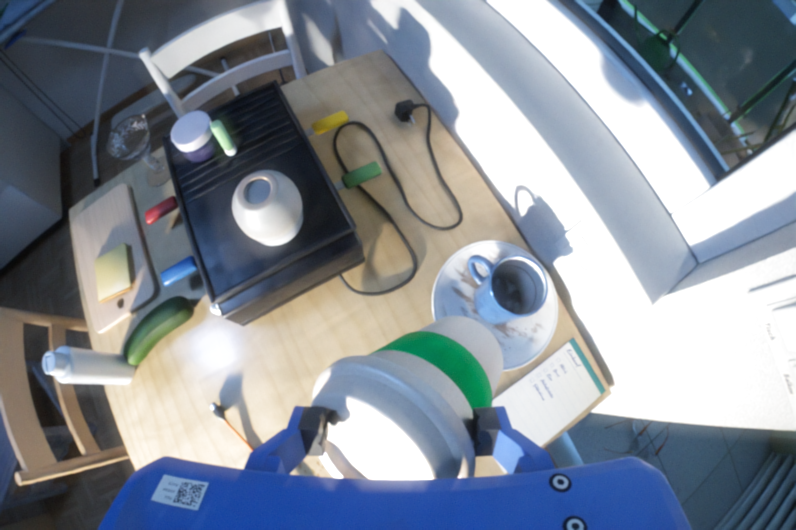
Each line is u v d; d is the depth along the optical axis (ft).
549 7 1.205
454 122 1.998
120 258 1.634
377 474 0.517
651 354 1.350
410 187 1.912
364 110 2.035
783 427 0.753
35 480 1.213
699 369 1.098
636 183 1.260
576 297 1.738
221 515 0.297
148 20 3.778
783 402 0.742
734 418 0.974
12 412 1.312
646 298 1.140
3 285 3.882
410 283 1.776
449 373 0.554
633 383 1.554
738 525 3.568
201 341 1.635
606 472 0.349
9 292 3.866
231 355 1.630
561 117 1.314
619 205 1.224
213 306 1.451
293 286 1.507
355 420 0.498
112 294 1.581
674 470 3.845
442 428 0.460
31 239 3.752
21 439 1.278
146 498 0.292
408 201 1.890
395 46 2.107
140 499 0.288
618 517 0.291
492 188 2.006
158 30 4.036
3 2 1.805
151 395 1.541
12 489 2.215
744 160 0.865
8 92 2.934
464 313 1.728
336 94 2.059
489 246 1.798
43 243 4.128
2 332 1.436
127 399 1.521
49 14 2.604
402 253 1.813
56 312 3.883
